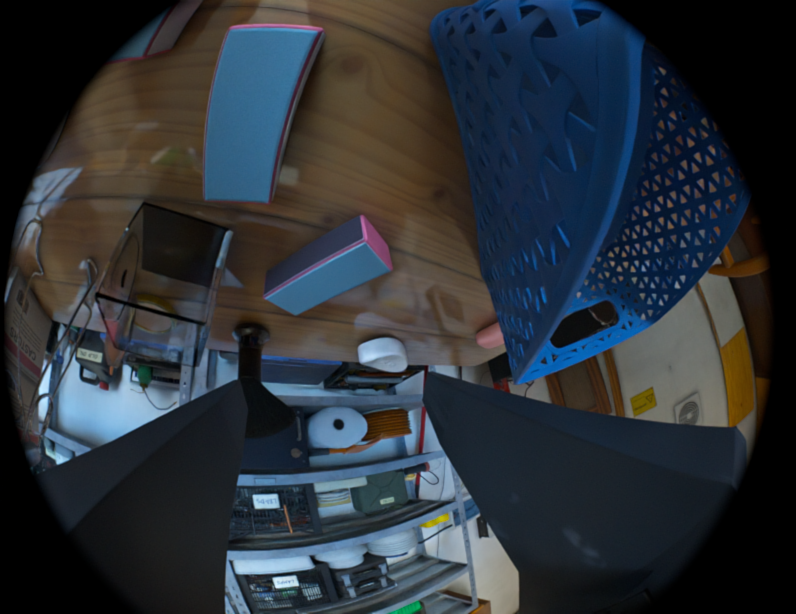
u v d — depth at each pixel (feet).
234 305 0.739
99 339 1.770
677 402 2.590
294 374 3.344
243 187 0.326
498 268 0.550
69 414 1.179
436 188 0.505
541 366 0.711
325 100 0.293
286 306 0.652
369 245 0.518
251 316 0.816
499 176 0.304
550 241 0.224
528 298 0.372
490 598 3.245
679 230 0.312
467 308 1.040
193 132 0.254
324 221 0.540
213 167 0.272
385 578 2.068
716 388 1.571
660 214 0.373
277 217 0.498
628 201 0.494
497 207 0.376
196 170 0.325
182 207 0.382
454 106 0.317
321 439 2.681
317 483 2.393
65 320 0.422
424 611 1.892
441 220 0.595
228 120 0.215
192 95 0.187
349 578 1.861
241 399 0.182
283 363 2.966
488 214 0.459
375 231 0.580
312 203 0.489
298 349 1.118
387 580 2.061
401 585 2.380
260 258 0.594
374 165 0.434
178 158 0.283
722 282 1.439
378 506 2.911
